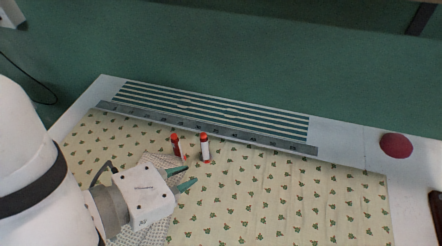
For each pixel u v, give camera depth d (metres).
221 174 0.621
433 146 0.671
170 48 0.708
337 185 0.601
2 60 0.969
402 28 0.512
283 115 0.738
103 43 0.763
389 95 0.629
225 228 0.540
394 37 0.529
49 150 0.234
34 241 0.226
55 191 0.251
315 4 0.524
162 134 0.699
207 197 0.583
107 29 0.720
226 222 0.548
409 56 0.548
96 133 0.702
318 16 0.539
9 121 0.182
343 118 0.722
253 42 0.625
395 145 0.640
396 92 0.618
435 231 0.535
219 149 0.667
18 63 0.955
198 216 0.556
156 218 0.407
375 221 0.548
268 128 0.708
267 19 0.574
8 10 0.727
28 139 0.203
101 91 0.809
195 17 0.619
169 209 0.414
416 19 0.490
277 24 0.576
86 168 0.633
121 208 0.373
